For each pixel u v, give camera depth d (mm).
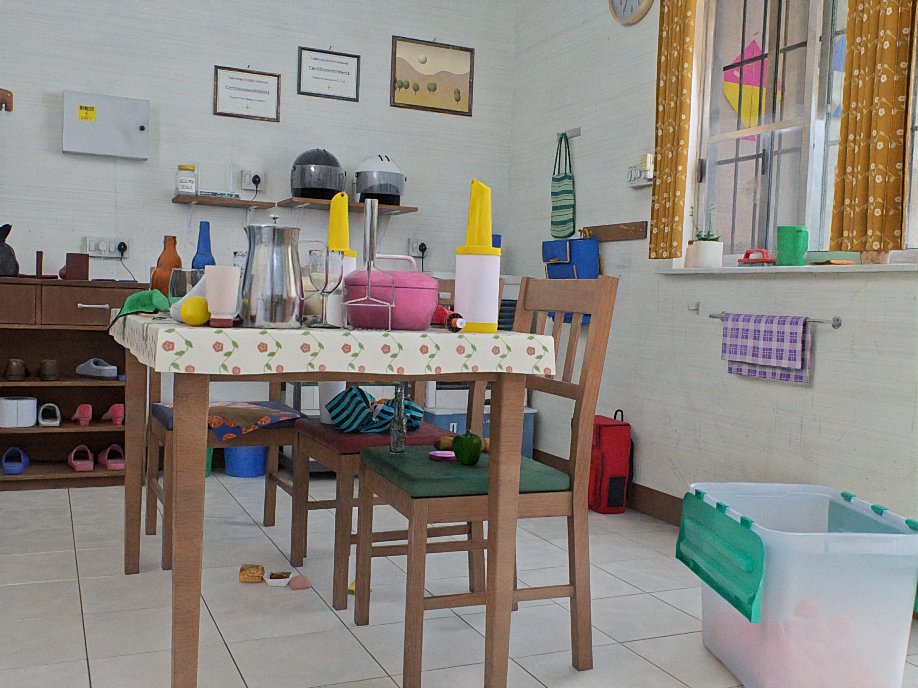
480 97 4651
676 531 3370
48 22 3816
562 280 2218
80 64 3877
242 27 4143
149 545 2920
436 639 2216
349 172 4391
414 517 1890
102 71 3914
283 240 1671
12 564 2669
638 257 3698
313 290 2048
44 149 3840
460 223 4648
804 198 3015
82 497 3537
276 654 2086
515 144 4685
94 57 3897
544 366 1843
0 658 2004
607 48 3926
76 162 3894
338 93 4337
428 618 2359
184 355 1553
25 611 2295
